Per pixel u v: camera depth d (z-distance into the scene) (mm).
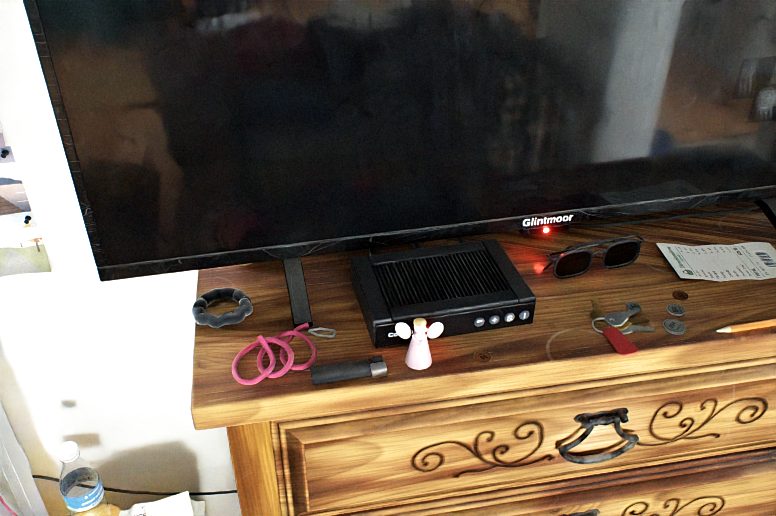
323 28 722
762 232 991
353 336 805
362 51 745
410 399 762
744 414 905
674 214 1029
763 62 868
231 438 789
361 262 855
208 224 817
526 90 815
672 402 864
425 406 799
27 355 1221
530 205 908
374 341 781
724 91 878
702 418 893
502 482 901
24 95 977
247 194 807
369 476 837
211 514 1545
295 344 793
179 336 1258
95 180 757
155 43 693
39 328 1194
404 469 841
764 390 884
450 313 783
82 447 1364
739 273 906
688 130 899
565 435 861
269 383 743
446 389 764
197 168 776
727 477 983
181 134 750
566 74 815
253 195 810
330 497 845
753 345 817
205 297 838
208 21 693
